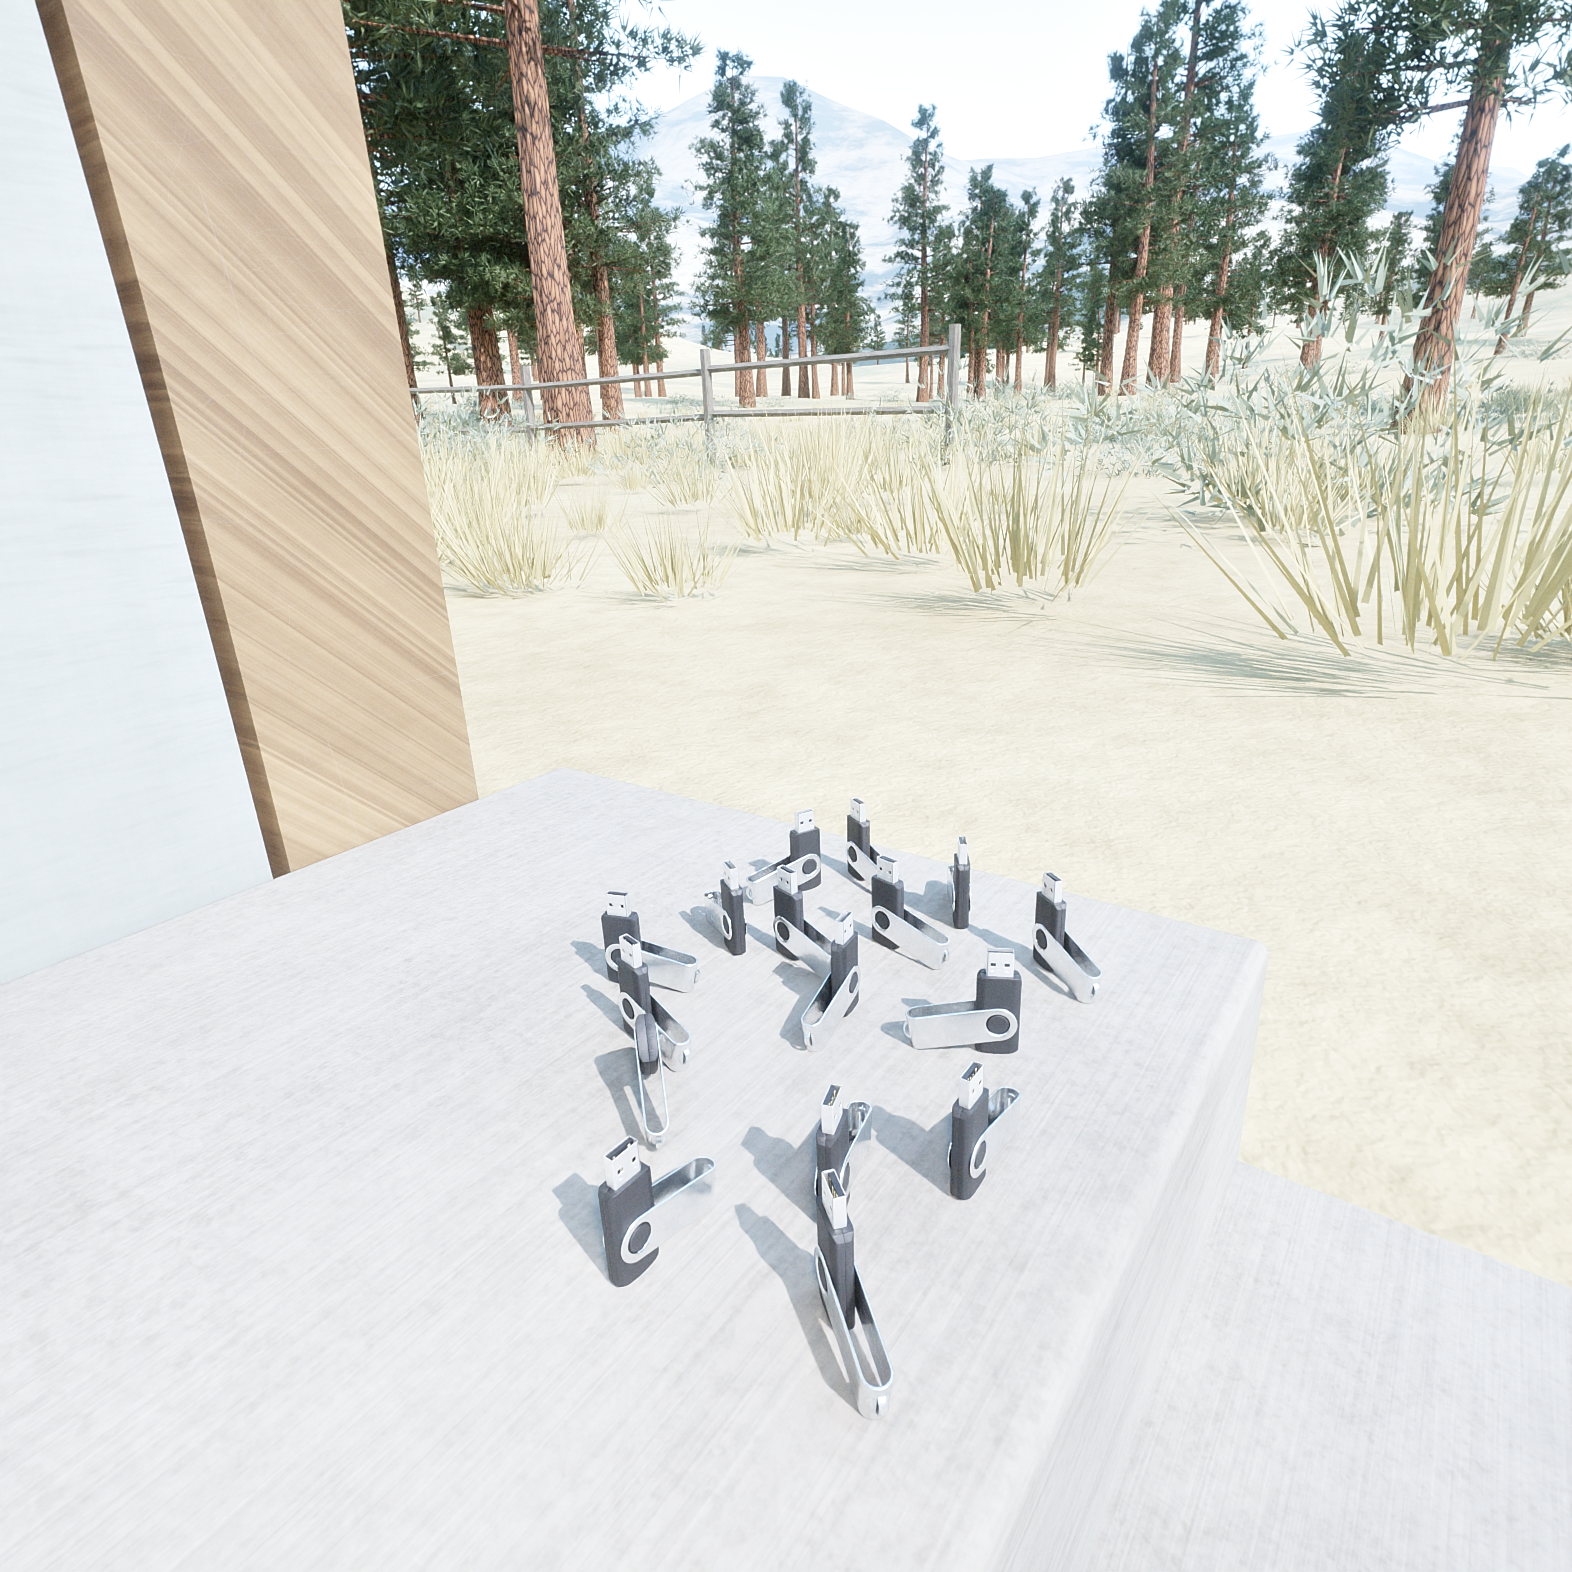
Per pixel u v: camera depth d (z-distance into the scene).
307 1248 0.354
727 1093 0.423
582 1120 0.411
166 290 0.550
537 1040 0.466
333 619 0.660
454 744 0.757
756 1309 0.321
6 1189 0.390
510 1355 0.309
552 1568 0.253
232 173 0.567
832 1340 0.309
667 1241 0.349
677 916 0.577
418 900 0.611
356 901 0.613
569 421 12.731
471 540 2.970
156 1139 0.413
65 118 0.503
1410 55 9.482
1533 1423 0.429
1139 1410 0.419
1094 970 0.476
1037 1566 0.298
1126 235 36.458
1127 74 35.582
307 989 0.518
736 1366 0.302
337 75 0.604
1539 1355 0.458
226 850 0.630
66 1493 0.278
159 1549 0.262
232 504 0.596
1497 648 1.486
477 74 12.707
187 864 0.612
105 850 0.574
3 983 0.545
